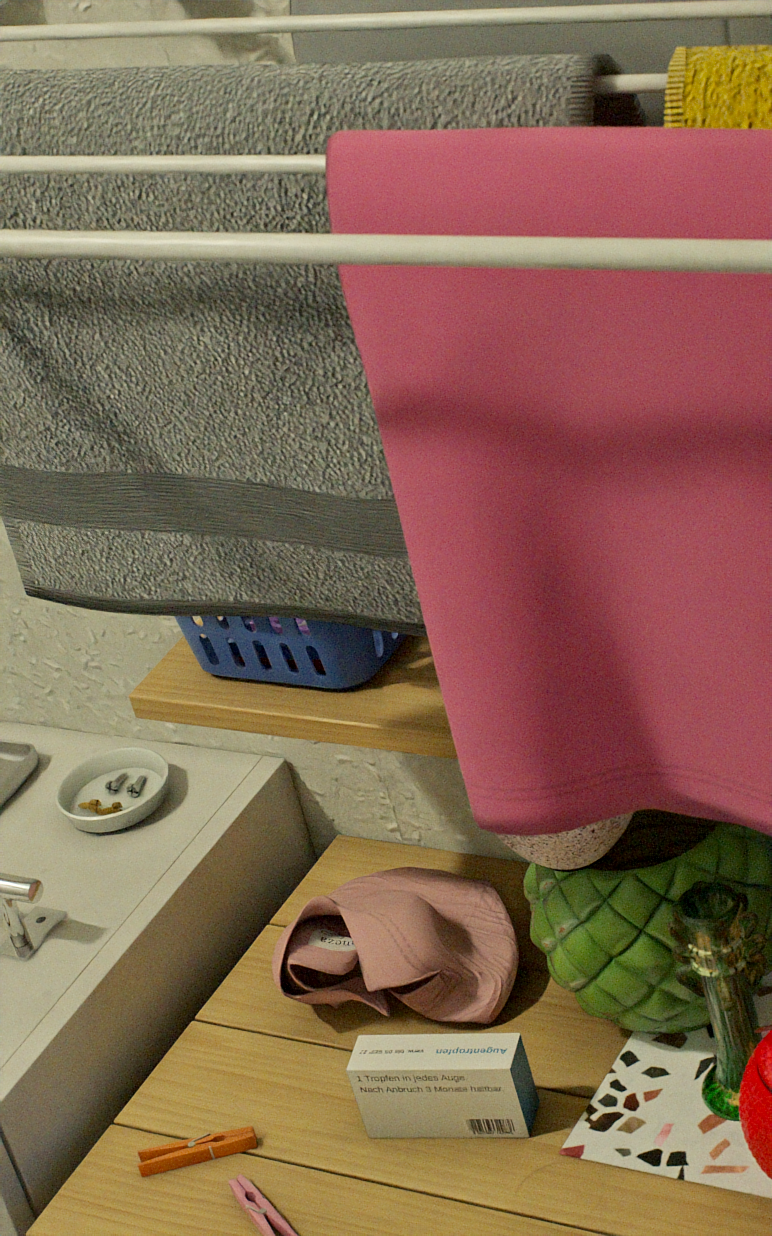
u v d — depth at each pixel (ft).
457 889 5.800
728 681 3.859
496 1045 5.271
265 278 4.159
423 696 5.277
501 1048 5.260
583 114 3.756
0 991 5.763
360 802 6.201
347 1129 5.447
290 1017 5.777
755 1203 5.018
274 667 5.385
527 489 3.832
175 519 4.577
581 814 4.098
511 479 3.828
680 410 3.625
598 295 3.585
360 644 5.287
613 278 3.559
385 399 3.856
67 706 6.514
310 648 5.380
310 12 4.467
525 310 3.658
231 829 6.069
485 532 3.882
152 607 4.702
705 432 3.622
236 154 4.063
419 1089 5.298
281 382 4.274
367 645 5.302
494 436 3.798
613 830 5.134
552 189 3.553
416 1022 5.666
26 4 5.328
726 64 3.632
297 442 4.327
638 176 3.485
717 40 4.093
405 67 3.908
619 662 3.969
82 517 4.677
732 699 3.875
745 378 3.541
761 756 3.900
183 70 4.111
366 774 6.136
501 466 3.820
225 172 3.860
